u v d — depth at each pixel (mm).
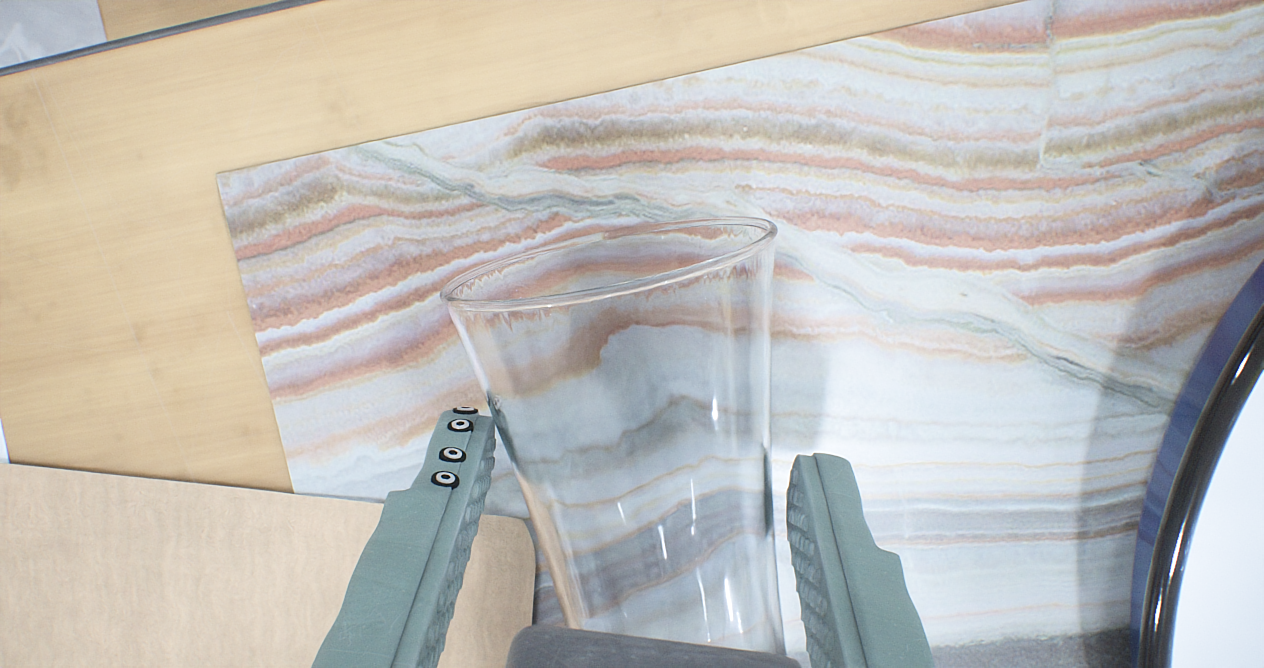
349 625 165
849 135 247
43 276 271
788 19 245
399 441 269
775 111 248
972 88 243
